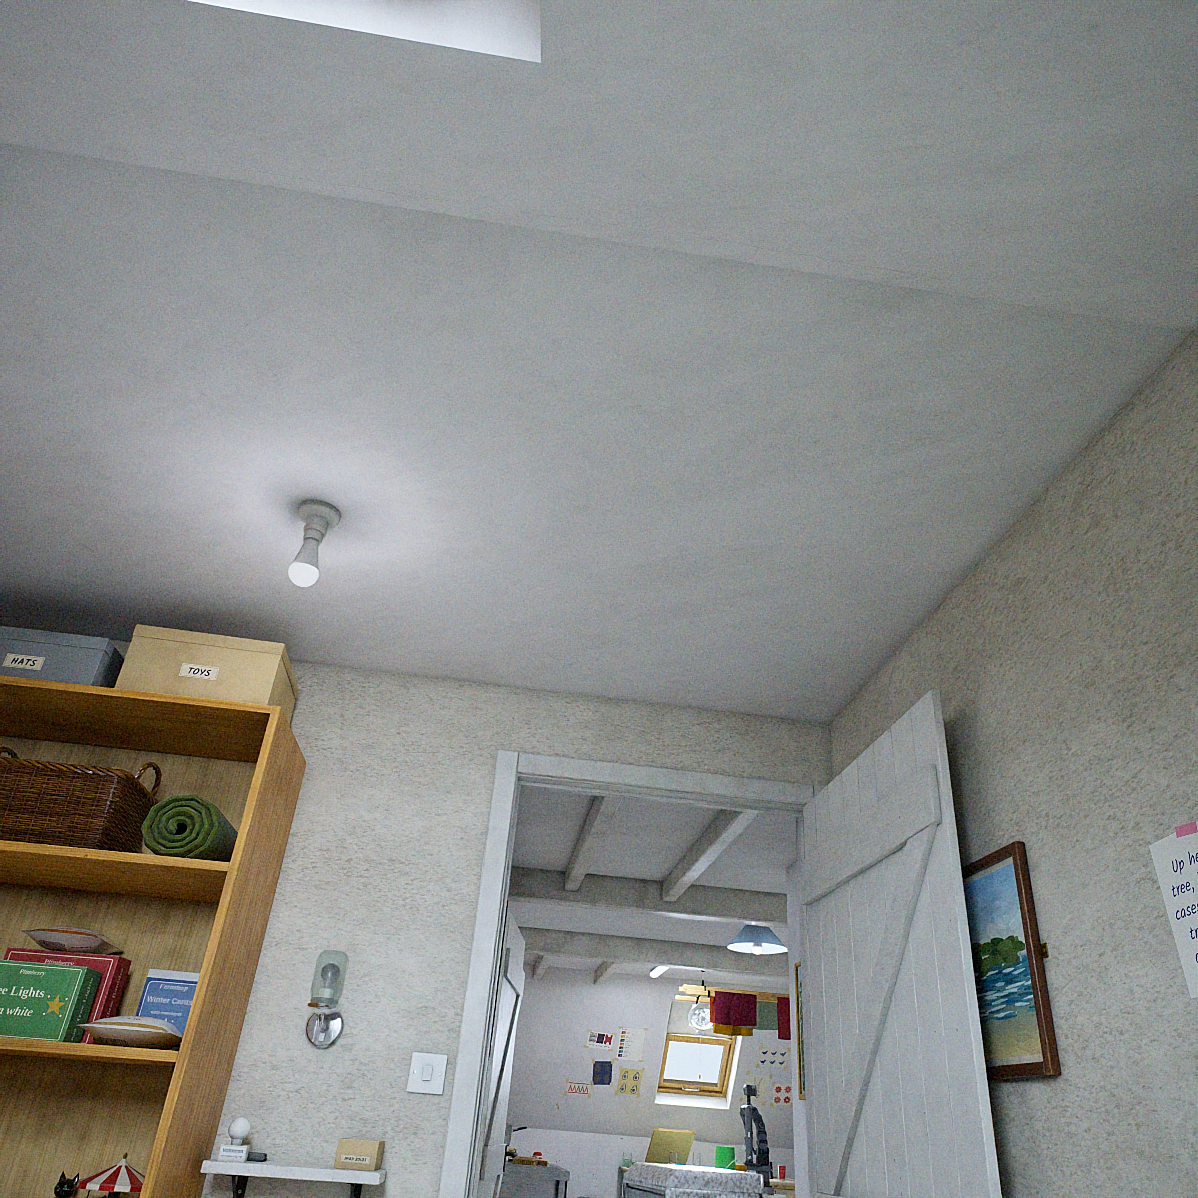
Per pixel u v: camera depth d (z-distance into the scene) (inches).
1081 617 62.50
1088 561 62.50
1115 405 60.95
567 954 236.02
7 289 58.79
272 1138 82.76
